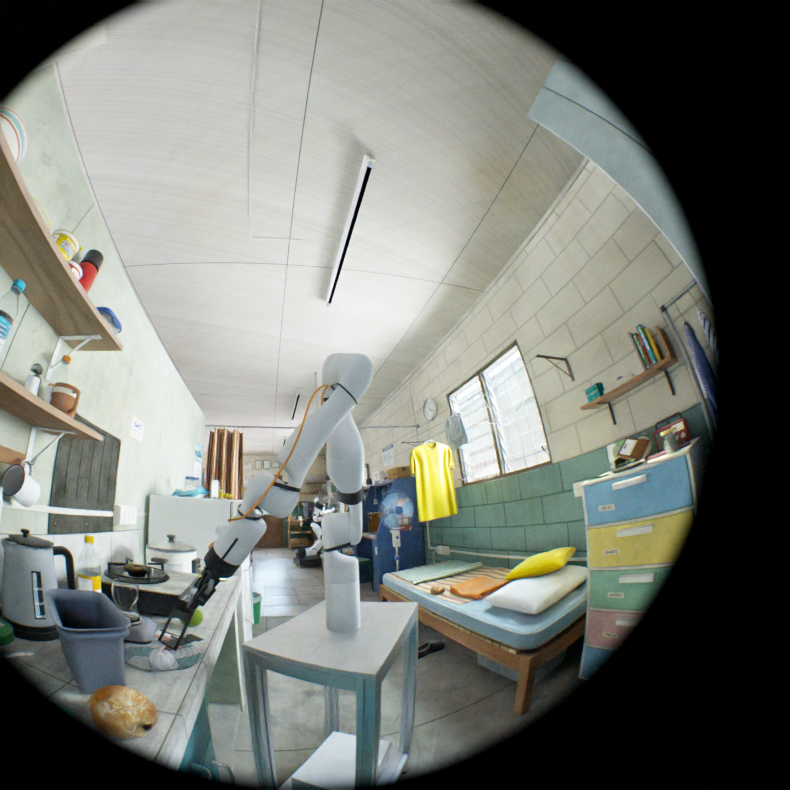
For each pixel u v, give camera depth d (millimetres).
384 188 1362
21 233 355
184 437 2184
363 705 308
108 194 1208
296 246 1759
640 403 798
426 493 2254
